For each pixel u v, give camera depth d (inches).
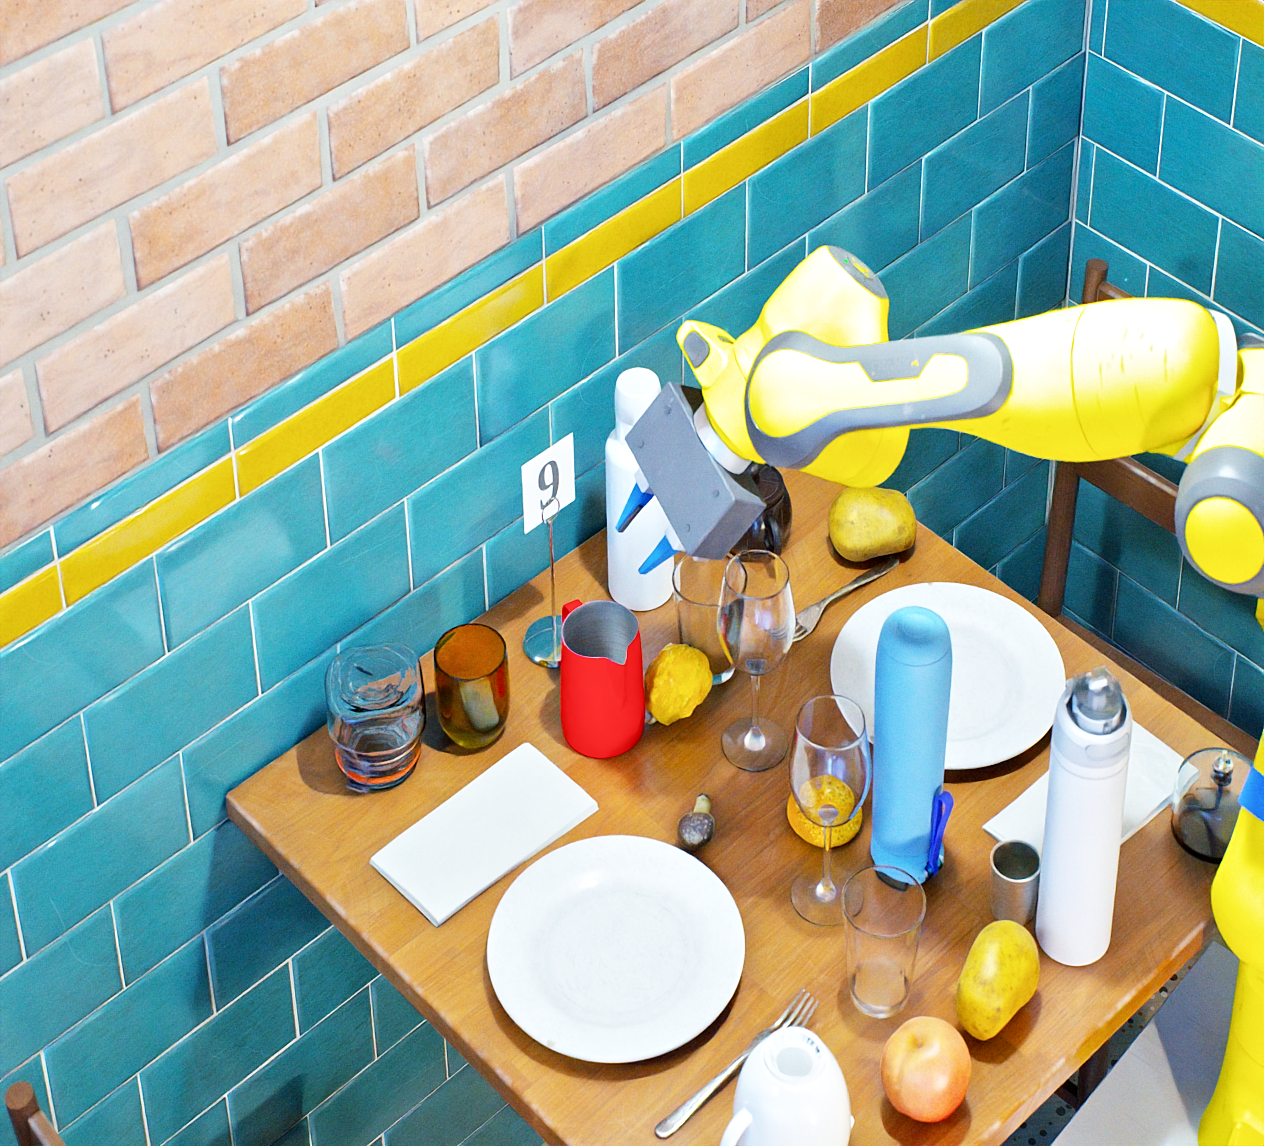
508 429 110.72
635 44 107.41
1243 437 85.04
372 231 100.70
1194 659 140.79
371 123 98.58
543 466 107.10
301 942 113.39
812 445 91.09
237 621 103.35
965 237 129.46
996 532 142.09
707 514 97.67
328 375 101.87
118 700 100.35
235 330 97.82
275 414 100.62
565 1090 95.38
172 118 91.93
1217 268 129.56
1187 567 138.67
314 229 98.52
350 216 99.59
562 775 106.13
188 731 103.68
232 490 100.57
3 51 85.88
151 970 107.46
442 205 103.10
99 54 88.82
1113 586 143.60
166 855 105.42
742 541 114.47
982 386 88.08
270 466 101.48
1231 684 139.46
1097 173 133.44
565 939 99.82
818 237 120.94
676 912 100.66
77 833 101.43
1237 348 89.07
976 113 126.24
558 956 99.23
